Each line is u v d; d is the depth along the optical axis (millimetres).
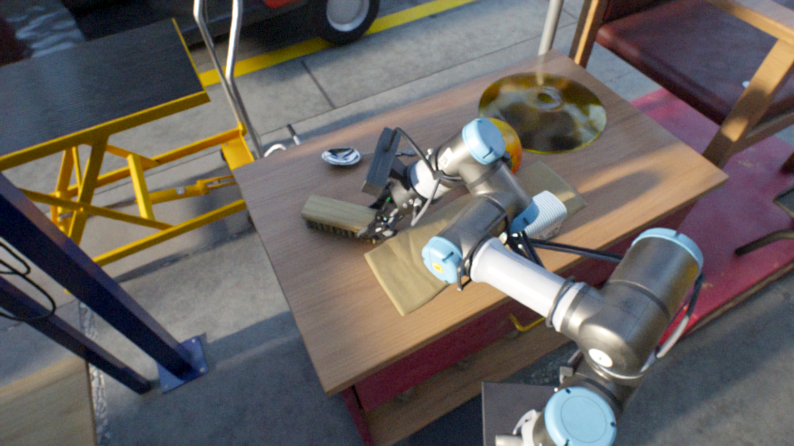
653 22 1267
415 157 968
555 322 517
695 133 1649
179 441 1324
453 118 1039
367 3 2433
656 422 1310
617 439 1286
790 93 1070
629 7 1267
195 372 1440
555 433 616
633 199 878
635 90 2212
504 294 765
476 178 632
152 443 1323
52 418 1085
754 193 1473
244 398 1391
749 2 892
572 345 1456
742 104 969
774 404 1328
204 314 1568
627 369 472
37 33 2078
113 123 1226
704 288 1275
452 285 779
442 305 757
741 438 1277
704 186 892
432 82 2307
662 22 1266
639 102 1763
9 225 838
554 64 1149
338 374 694
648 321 471
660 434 1290
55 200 1342
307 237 851
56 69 1380
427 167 651
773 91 915
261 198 913
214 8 2159
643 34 1234
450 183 648
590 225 845
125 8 2189
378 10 2489
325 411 1360
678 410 1327
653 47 1196
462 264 566
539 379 1397
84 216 1433
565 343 1373
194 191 1772
